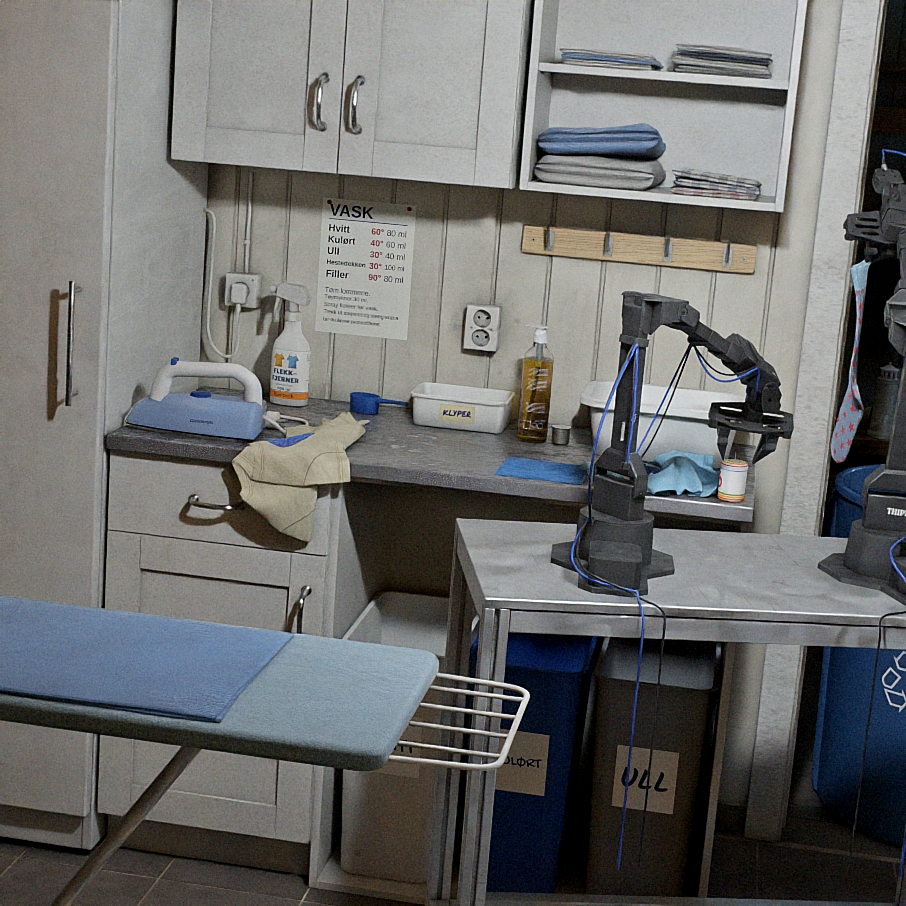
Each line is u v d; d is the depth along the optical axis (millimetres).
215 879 3532
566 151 3444
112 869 3540
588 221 3733
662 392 3690
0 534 3433
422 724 2107
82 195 3270
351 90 3445
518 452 3502
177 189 3651
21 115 3260
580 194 3445
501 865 3496
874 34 3547
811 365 3698
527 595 2671
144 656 2197
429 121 3438
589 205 3726
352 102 3404
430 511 3898
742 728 3890
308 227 3842
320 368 3900
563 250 3736
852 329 6674
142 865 3568
